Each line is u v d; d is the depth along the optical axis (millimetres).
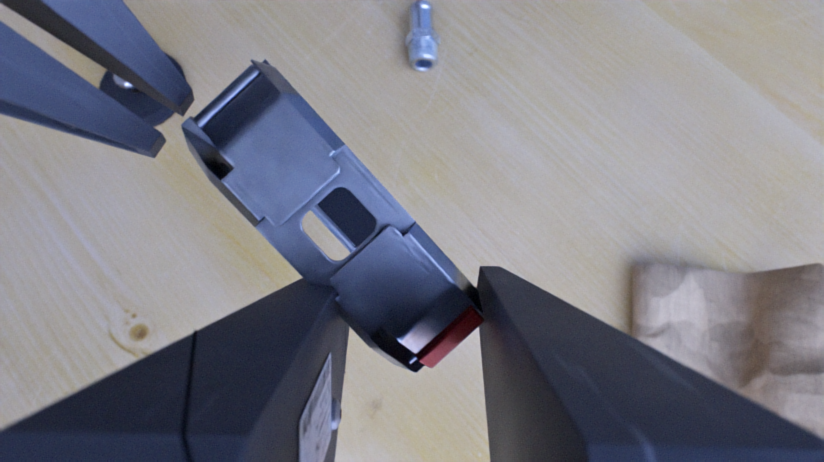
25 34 459
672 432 57
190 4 454
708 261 368
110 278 398
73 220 412
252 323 92
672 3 419
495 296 115
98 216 412
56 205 417
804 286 324
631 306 364
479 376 360
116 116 116
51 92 106
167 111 424
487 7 431
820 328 313
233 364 74
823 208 371
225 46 441
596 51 414
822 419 300
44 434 55
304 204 112
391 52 428
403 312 116
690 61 406
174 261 398
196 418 59
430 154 403
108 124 116
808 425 303
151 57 118
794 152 382
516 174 394
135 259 401
